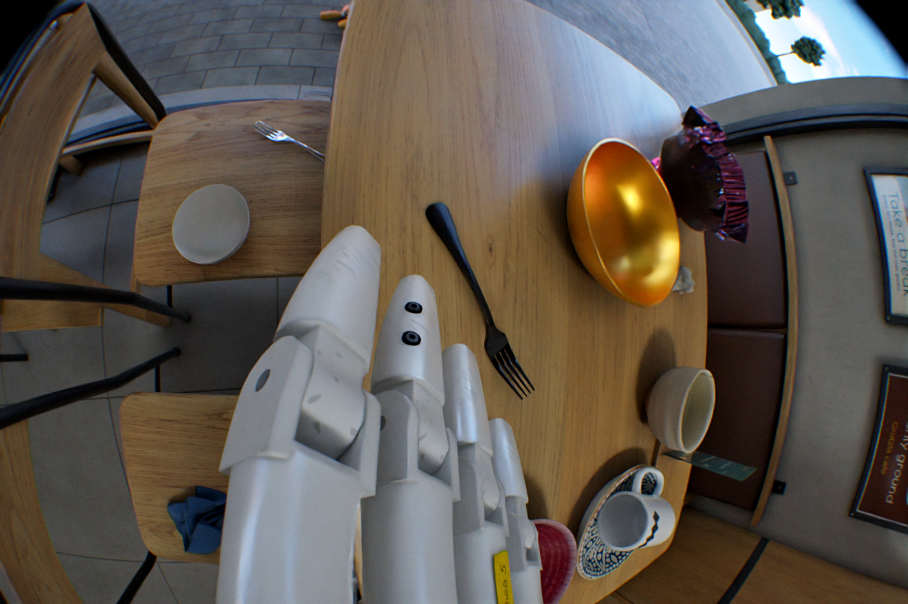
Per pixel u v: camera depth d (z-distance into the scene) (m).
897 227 0.220
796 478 0.600
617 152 0.306
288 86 0.729
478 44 0.262
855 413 0.433
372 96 0.231
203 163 0.370
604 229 0.365
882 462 0.324
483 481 0.061
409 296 0.068
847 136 0.270
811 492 0.544
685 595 0.560
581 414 0.388
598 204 0.355
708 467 0.403
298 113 0.424
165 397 0.401
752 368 0.715
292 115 0.420
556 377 0.361
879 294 0.336
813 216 0.487
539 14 0.289
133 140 0.426
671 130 0.444
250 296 0.817
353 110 0.227
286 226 0.457
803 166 0.461
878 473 0.332
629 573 0.538
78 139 0.349
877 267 0.326
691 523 0.851
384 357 0.058
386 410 0.050
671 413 0.377
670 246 0.361
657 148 0.421
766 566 0.545
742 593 0.494
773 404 0.660
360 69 0.219
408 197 0.263
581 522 0.415
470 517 0.055
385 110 0.239
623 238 0.380
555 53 0.309
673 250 0.359
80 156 0.412
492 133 0.288
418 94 0.248
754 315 0.695
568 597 0.451
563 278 0.348
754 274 0.676
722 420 0.805
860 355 0.418
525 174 0.311
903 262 0.231
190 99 0.586
